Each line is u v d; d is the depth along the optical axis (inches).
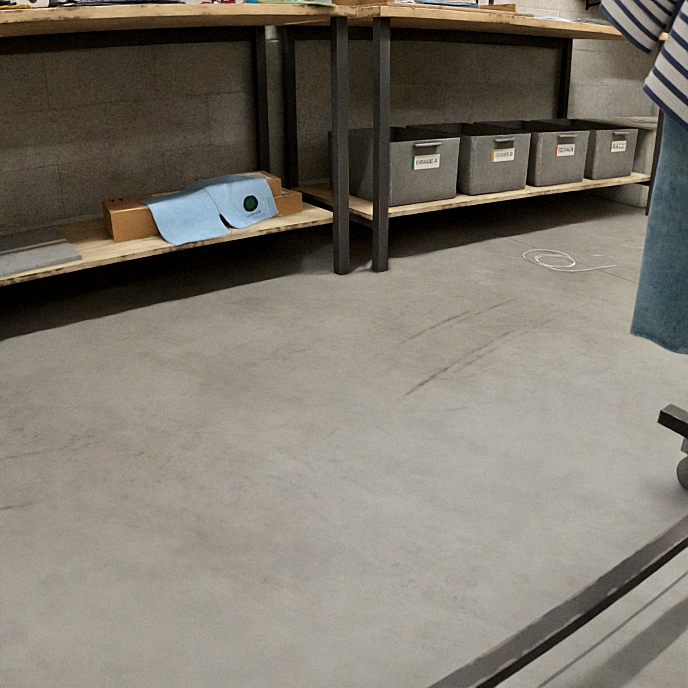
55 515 43.29
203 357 66.40
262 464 49.44
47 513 43.45
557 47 127.60
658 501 44.09
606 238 107.35
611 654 32.35
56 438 52.33
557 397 58.23
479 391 59.52
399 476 47.95
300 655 33.10
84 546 40.54
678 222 33.00
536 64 129.24
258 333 71.76
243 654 33.10
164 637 33.99
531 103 132.39
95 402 57.92
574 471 47.87
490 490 46.14
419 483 47.13
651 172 120.09
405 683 31.37
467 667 26.14
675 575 37.38
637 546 39.99
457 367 63.96
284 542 41.44
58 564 38.89
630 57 144.70
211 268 92.74
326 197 98.65
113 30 82.52
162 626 34.71
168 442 52.09
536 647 26.99
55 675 31.23
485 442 51.86
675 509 43.16
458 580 38.09
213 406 57.41
